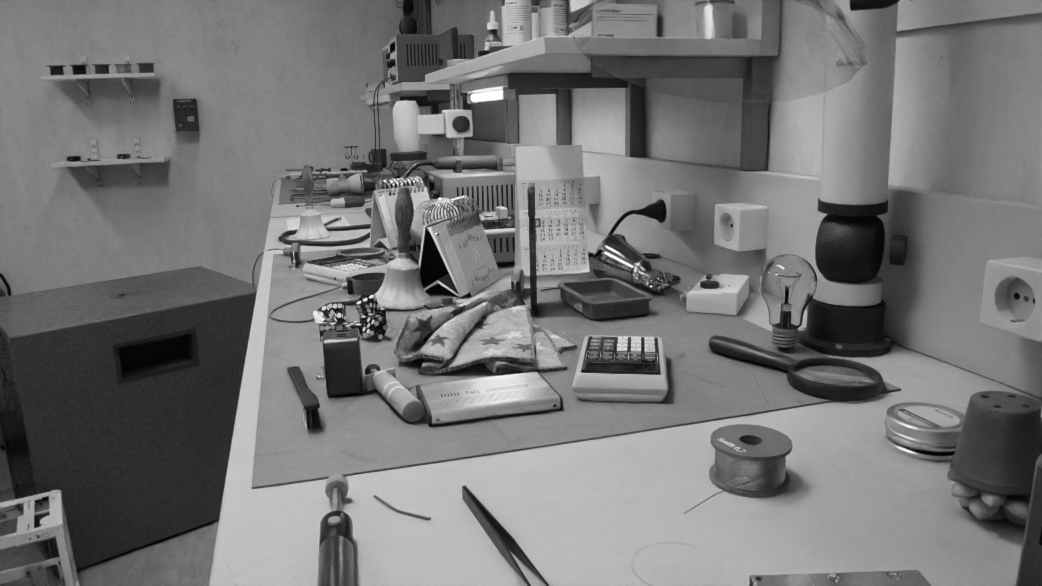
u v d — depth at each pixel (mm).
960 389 690
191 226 3888
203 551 2067
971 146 748
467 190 1632
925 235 774
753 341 846
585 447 594
